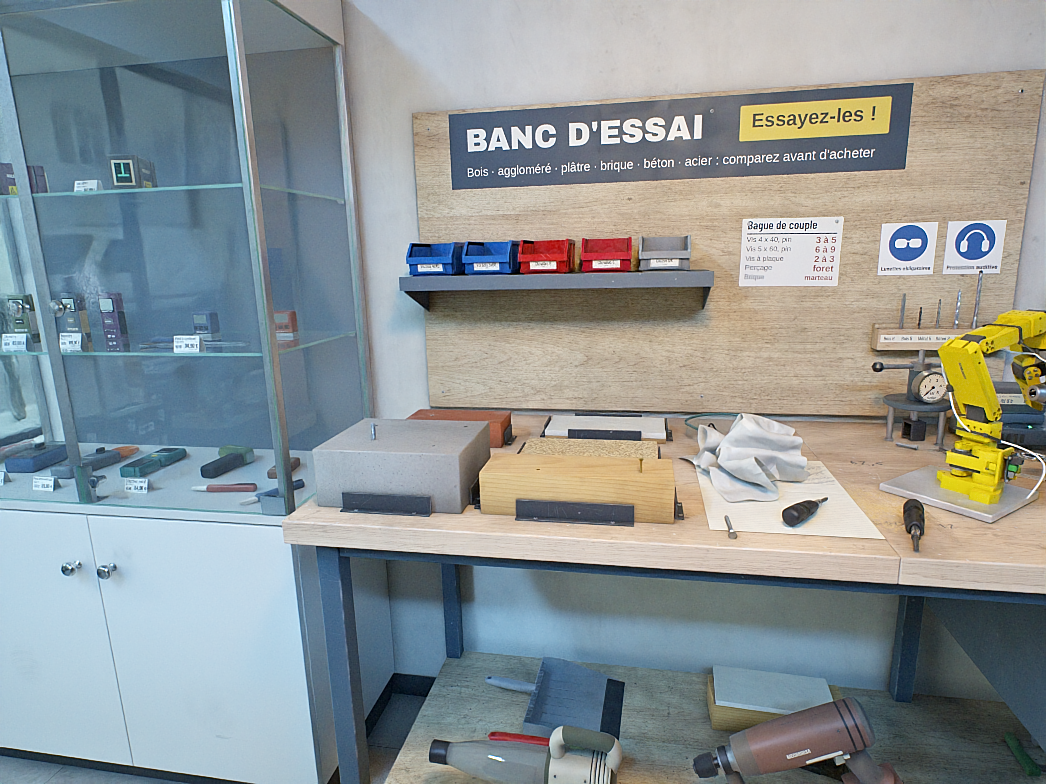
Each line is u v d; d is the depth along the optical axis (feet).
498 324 5.063
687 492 3.458
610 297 4.853
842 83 4.259
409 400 5.431
